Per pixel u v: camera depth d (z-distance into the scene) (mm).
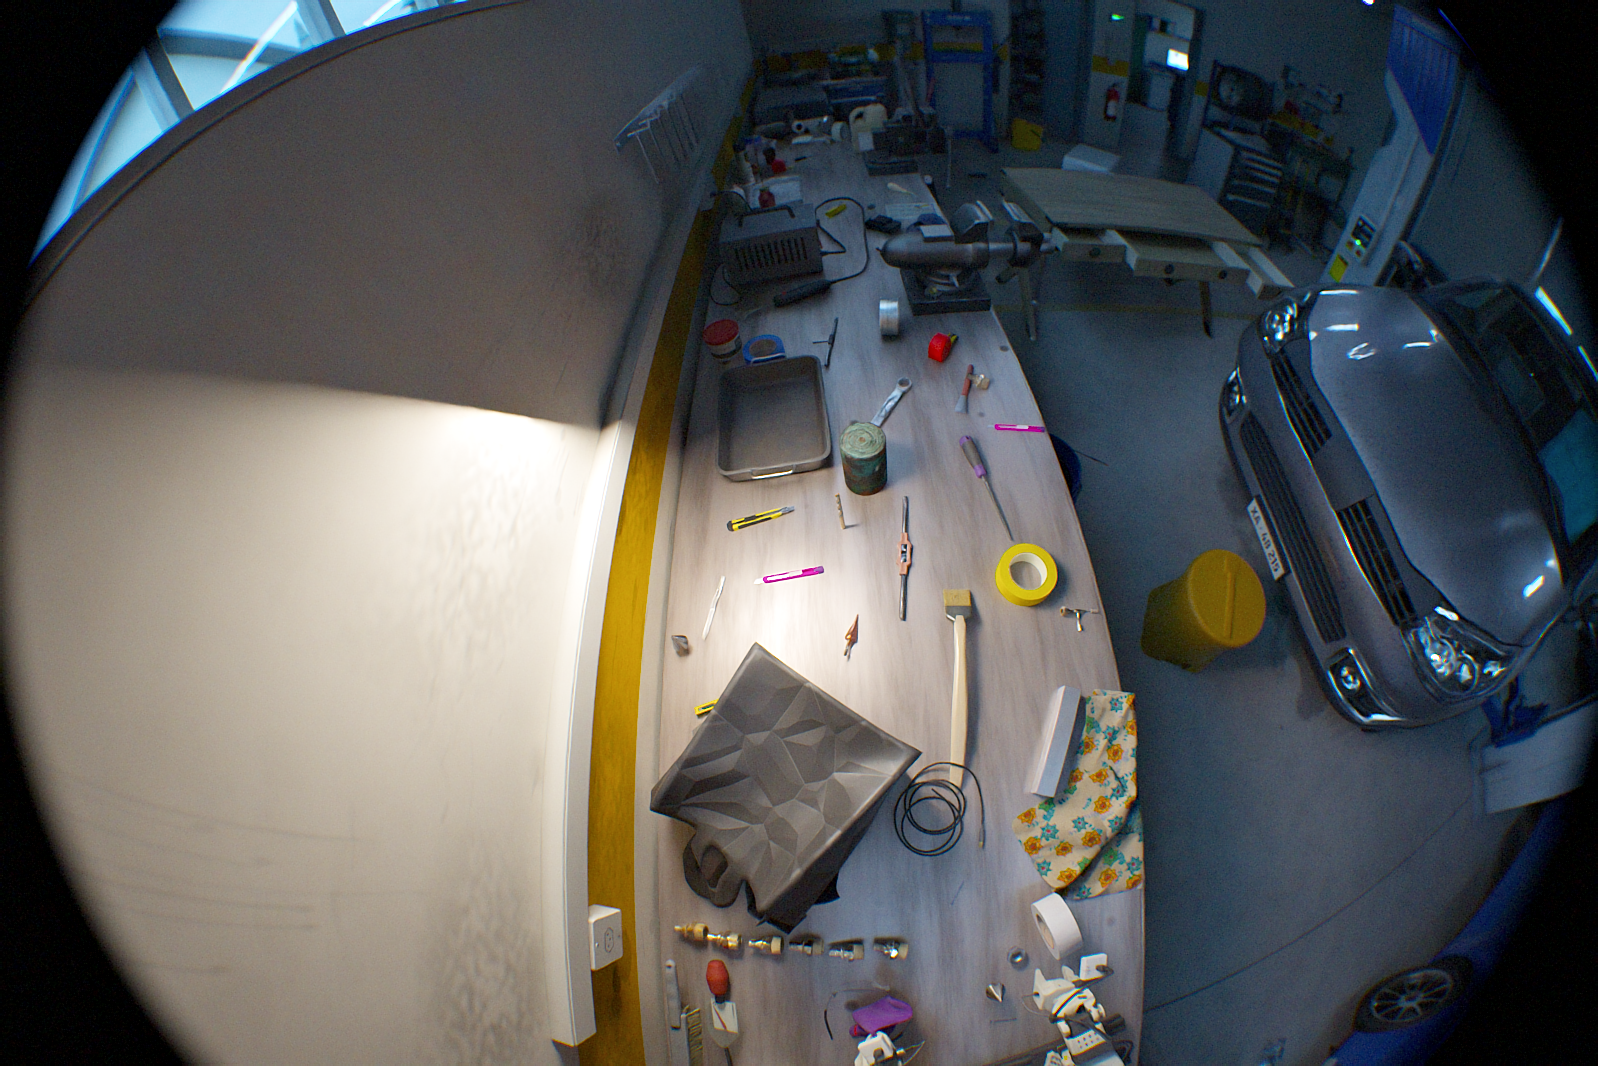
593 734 682
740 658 943
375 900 238
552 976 400
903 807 762
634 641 871
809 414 1212
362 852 248
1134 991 487
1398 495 684
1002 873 671
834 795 646
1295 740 1215
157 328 105
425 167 357
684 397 1280
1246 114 2591
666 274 1074
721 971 624
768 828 655
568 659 617
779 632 957
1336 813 990
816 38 3205
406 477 391
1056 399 2186
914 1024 552
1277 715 1291
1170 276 1651
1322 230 2510
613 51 769
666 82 1143
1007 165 3623
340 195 253
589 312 785
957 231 1174
